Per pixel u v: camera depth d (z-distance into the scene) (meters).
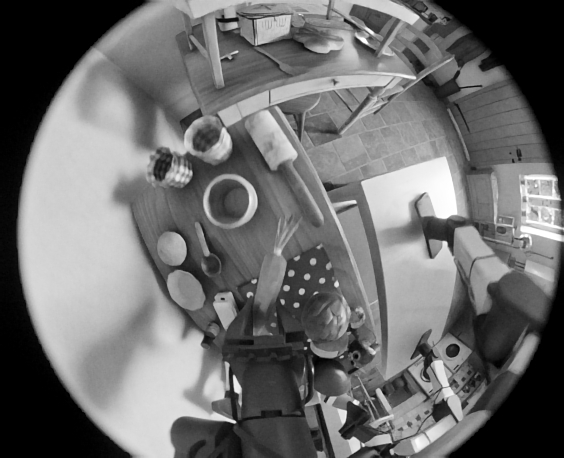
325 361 0.325
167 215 0.264
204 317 0.306
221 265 0.291
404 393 1.433
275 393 0.081
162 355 0.176
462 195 1.197
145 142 0.362
